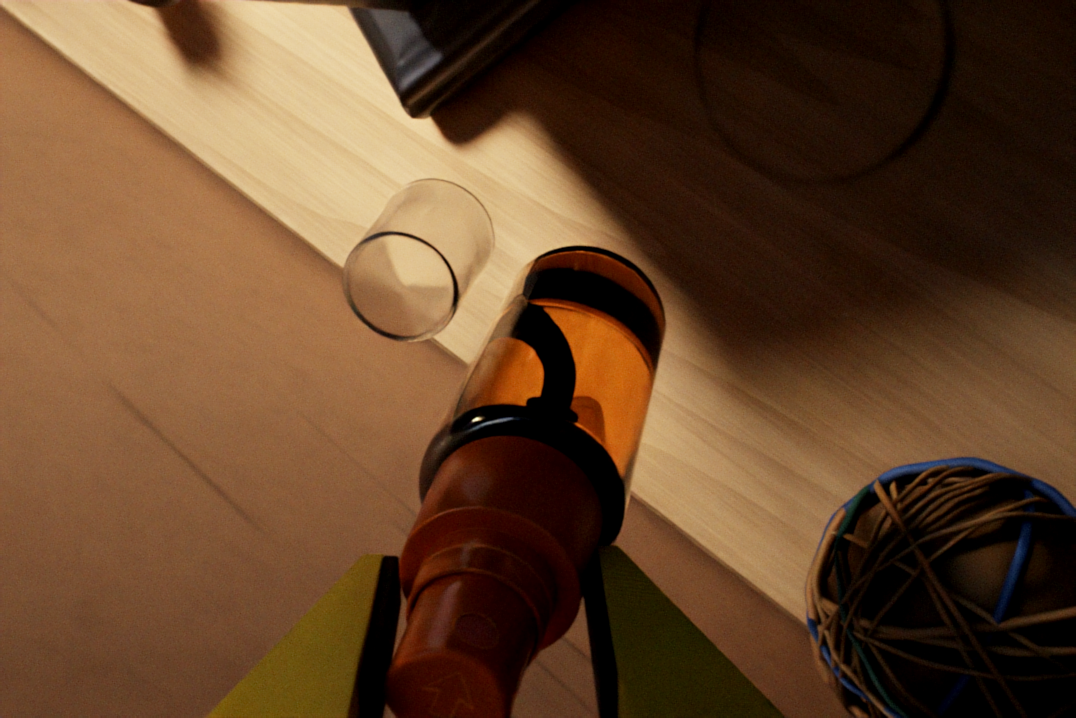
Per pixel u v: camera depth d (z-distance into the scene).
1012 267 0.288
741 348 0.323
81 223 0.342
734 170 0.314
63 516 0.249
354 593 0.157
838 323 0.310
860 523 0.281
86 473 0.262
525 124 0.339
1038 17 0.274
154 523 0.259
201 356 0.316
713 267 0.322
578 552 0.160
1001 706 0.253
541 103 0.335
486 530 0.156
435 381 0.358
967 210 0.290
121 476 0.266
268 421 0.306
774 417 0.323
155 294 0.329
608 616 0.152
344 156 0.369
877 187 0.298
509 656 0.143
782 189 0.309
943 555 0.254
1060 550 0.260
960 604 0.251
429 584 0.152
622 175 0.329
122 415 0.283
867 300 0.305
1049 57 0.275
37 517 0.246
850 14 0.293
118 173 0.374
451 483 0.163
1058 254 0.282
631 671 0.137
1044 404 0.291
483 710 0.141
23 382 0.277
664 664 0.138
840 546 0.270
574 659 0.285
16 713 0.208
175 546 0.257
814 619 0.278
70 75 0.413
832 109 0.299
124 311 0.317
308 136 0.374
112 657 0.226
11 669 0.214
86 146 0.378
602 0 0.321
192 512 0.267
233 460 0.288
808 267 0.310
